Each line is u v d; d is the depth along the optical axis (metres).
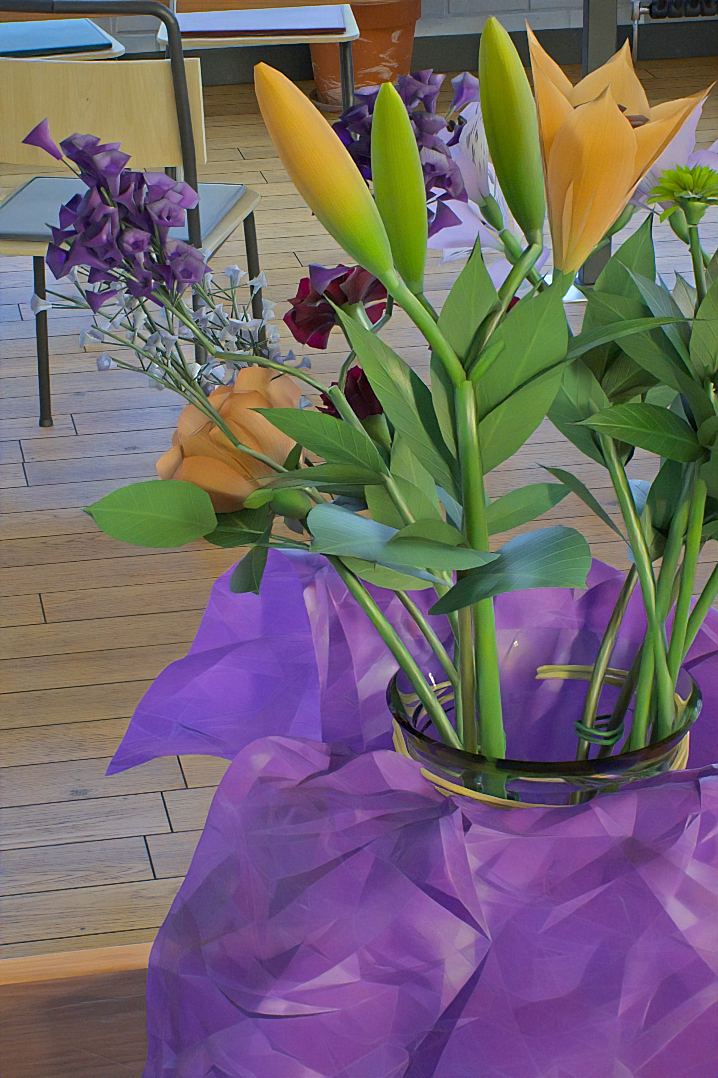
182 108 4.074
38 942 3.177
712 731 0.924
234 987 0.831
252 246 4.555
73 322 5.347
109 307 5.433
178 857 3.359
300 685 1.037
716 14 7.413
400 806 0.833
